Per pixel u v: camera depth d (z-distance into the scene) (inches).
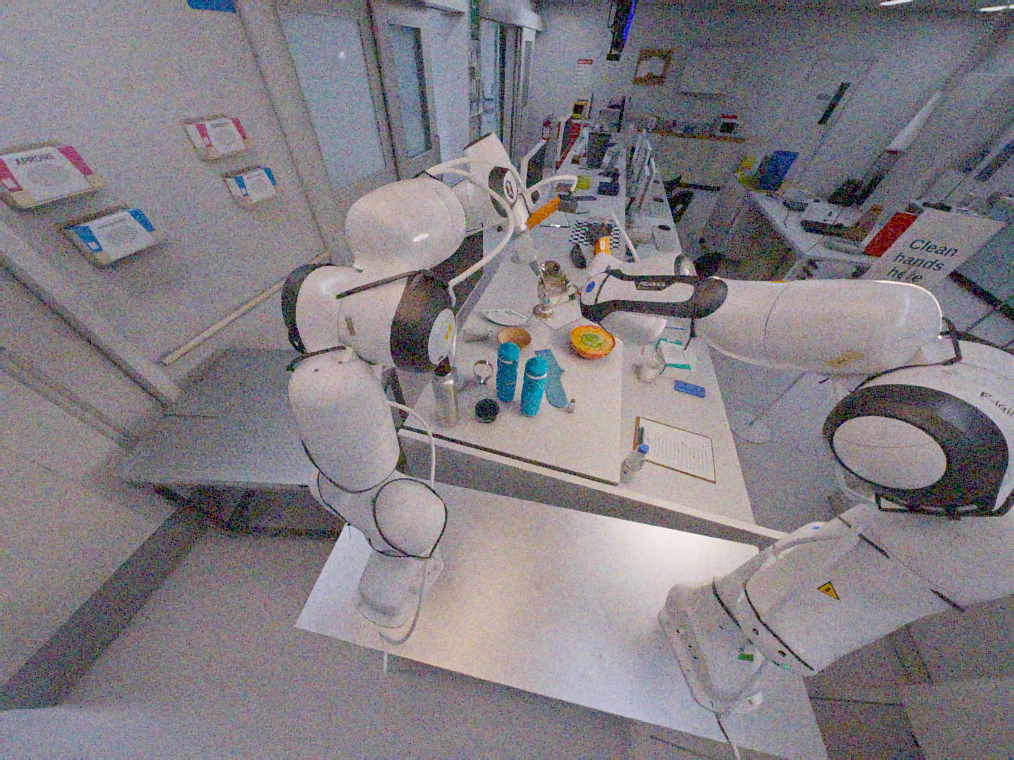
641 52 231.95
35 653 47.39
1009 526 10.15
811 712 24.05
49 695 49.94
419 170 123.31
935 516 11.50
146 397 57.07
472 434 41.10
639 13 219.75
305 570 65.74
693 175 256.56
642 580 29.96
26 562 44.53
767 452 88.57
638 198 99.85
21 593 44.68
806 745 22.86
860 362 12.39
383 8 87.25
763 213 127.68
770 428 94.38
